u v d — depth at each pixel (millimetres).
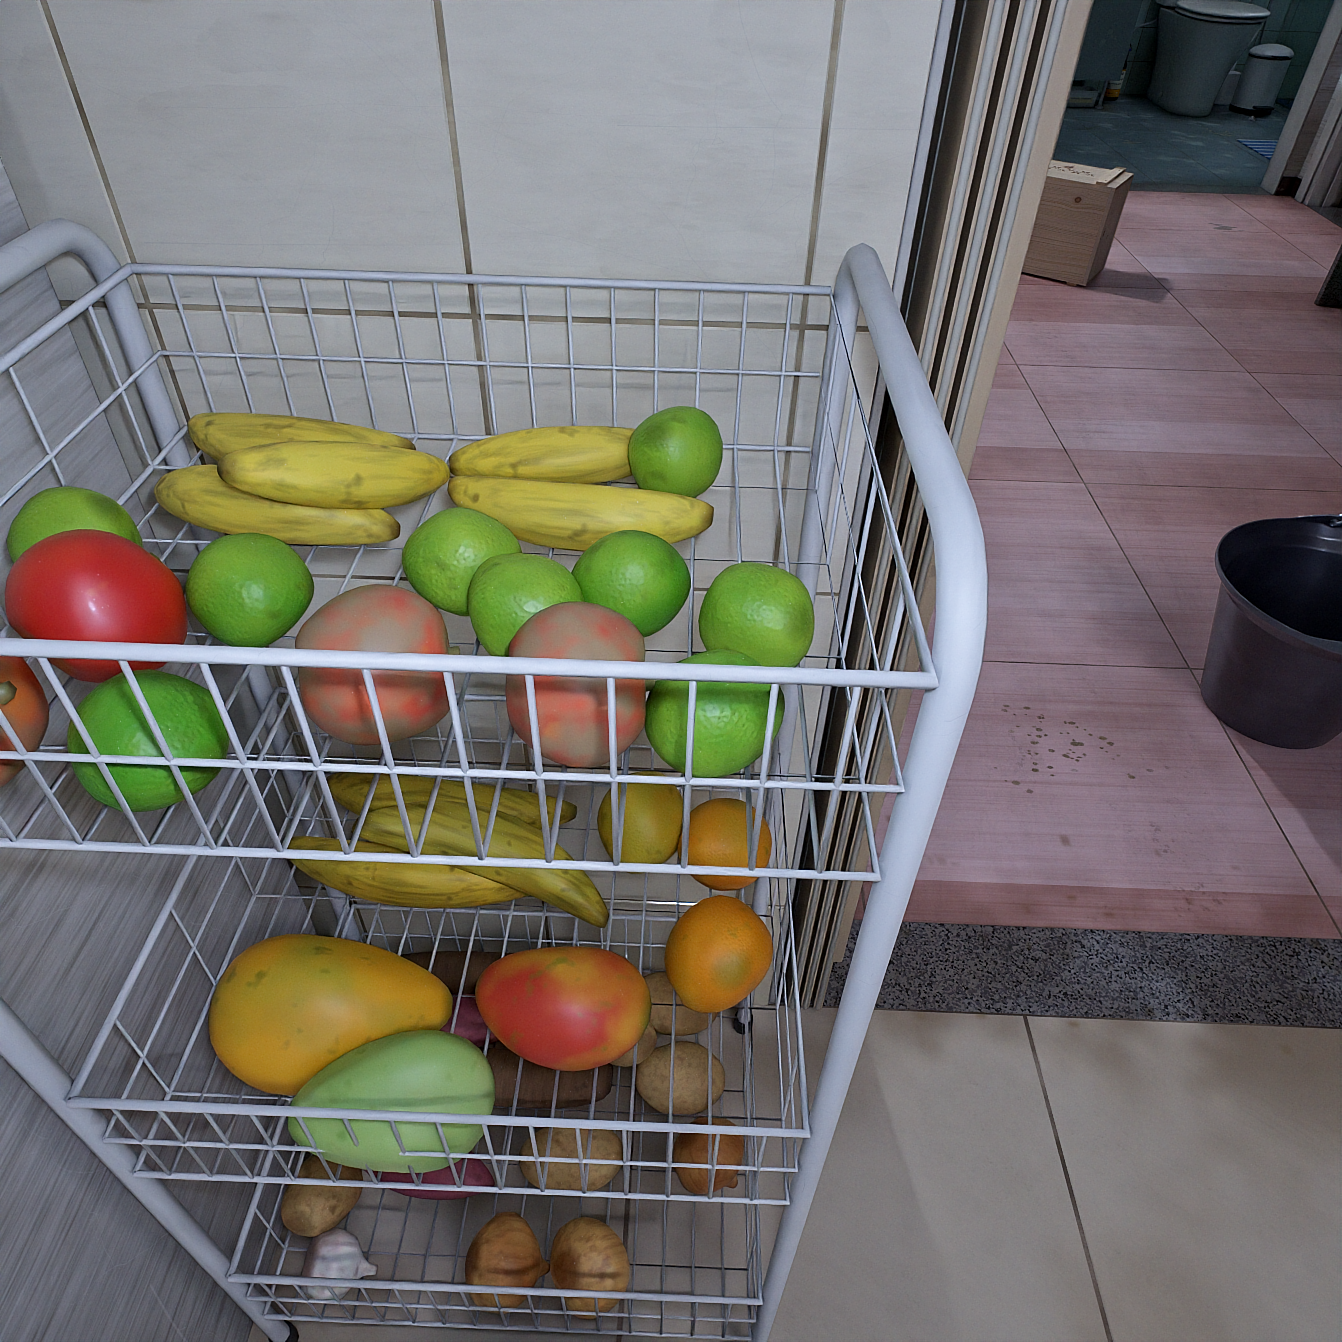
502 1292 711
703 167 516
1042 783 1375
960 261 543
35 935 527
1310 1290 899
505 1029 606
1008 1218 941
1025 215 576
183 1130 697
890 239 537
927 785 320
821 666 753
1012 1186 963
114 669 406
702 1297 710
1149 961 1160
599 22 474
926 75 484
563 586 413
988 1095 1032
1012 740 1439
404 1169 565
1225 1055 1071
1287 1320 880
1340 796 1367
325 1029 581
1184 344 2586
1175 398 2334
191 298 573
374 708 305
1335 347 2590
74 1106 514
